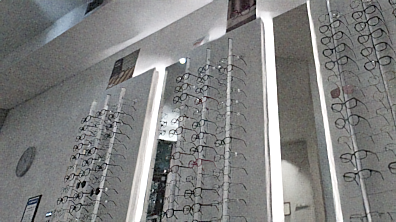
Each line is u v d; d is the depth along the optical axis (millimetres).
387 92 1452
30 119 3993
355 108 1673
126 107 2816
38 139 3630
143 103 2707
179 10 3079
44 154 3398
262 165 1815
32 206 3038
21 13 3274
